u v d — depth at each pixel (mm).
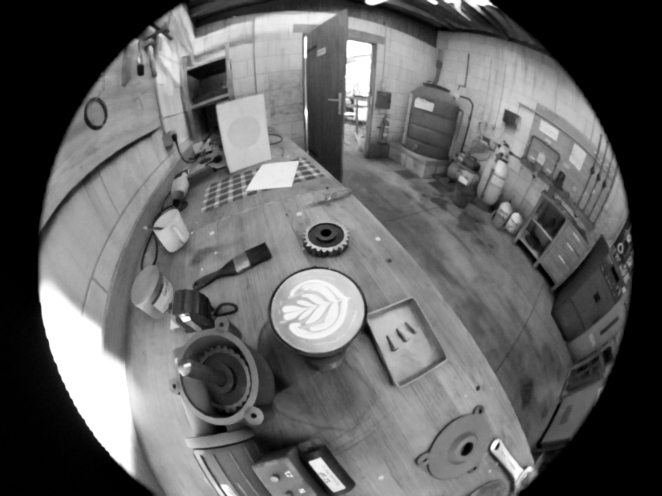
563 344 761
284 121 1968
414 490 92
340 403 203
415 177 2565
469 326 1116
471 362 225
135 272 316
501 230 1890
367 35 1211
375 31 1159
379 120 2451
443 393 200
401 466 130
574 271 896
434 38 1226
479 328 1095
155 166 534
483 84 1272
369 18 946
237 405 153
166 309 259
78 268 108
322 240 362
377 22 1014
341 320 138
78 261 109
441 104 1709
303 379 224
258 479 80
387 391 212
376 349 254
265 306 295
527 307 1150
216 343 207
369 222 434
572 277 891
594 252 505
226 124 489
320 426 180
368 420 186
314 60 1239
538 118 817
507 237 1806
